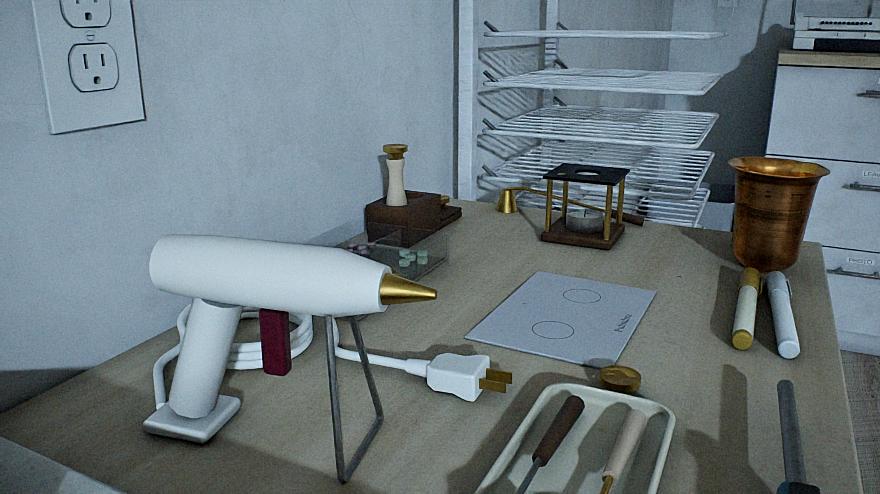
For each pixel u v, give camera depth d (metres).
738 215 0.598
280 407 0.394
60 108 0.401
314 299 0.314
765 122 2.578
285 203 0.618
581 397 0.392
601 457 0.340
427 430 0.371
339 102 0.673
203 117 0.513
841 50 2.188
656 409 0.374
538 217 0.777
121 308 0.467
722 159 2.686
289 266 0.316
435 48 0.844
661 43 2.451
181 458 0.346
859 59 1.778
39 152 0.397
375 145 0.746
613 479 0.307
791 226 0.572
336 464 0.325
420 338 0.480
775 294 0.520
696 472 0.334
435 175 0.893
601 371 0.409
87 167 0.428
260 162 0.579
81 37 0.407
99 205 0.440
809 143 1.909
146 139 0.468
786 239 0.576
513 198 0.797
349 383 0.420
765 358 0.447
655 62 2.381
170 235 0.344
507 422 0.378
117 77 0.433
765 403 0.394
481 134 1.016
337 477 0.326
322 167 0.662
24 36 0.379
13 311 0.395
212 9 0.505
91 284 0.443
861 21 2.092
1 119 0.374
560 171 0.688
